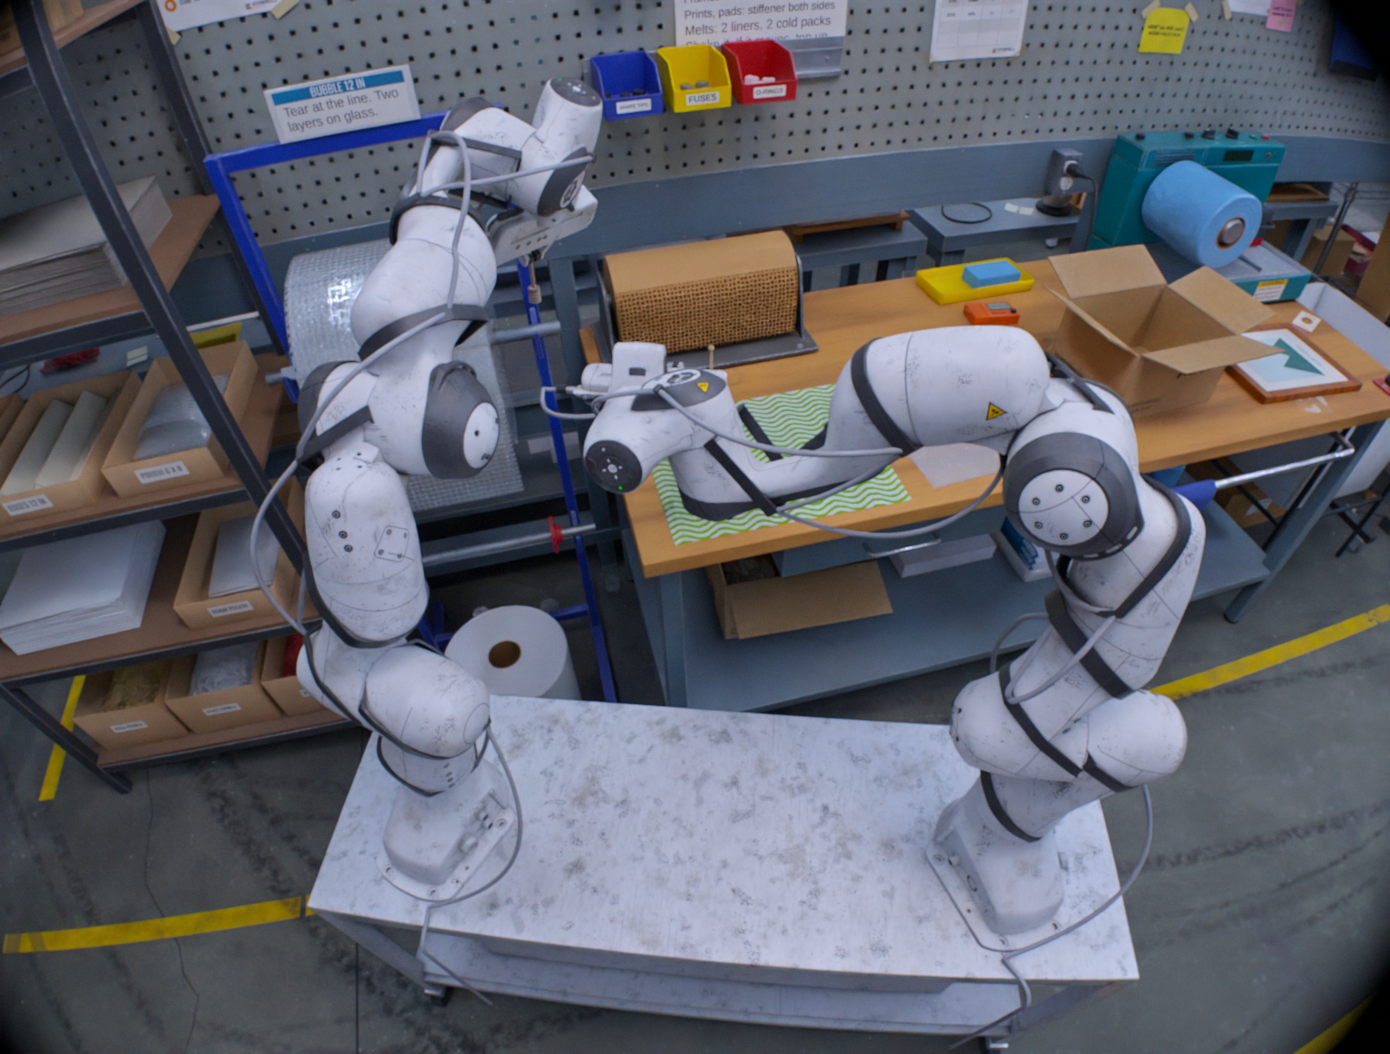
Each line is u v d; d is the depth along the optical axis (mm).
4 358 977
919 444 683
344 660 798
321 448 720
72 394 1426
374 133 1091
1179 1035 1334
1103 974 886
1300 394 1390
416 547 763
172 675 1717
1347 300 1950
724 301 1481
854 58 1399
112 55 1091
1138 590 610
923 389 639
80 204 1108
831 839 1043
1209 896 1525
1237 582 1847
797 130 1482
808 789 1097
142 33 1083
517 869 1033
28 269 967
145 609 1548
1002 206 1974
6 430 1339
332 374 741
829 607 1641
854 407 683
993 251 3674
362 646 764
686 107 1265
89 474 1222
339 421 720
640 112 1254
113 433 1320
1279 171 1785
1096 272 1417
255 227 1369
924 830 1043
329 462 713
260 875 1678
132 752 1740
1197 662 1956
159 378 1433
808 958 933
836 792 1091
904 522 1251
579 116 890
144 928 1582
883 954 930
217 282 1422
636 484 811
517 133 873
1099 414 605
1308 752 1737
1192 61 1521
